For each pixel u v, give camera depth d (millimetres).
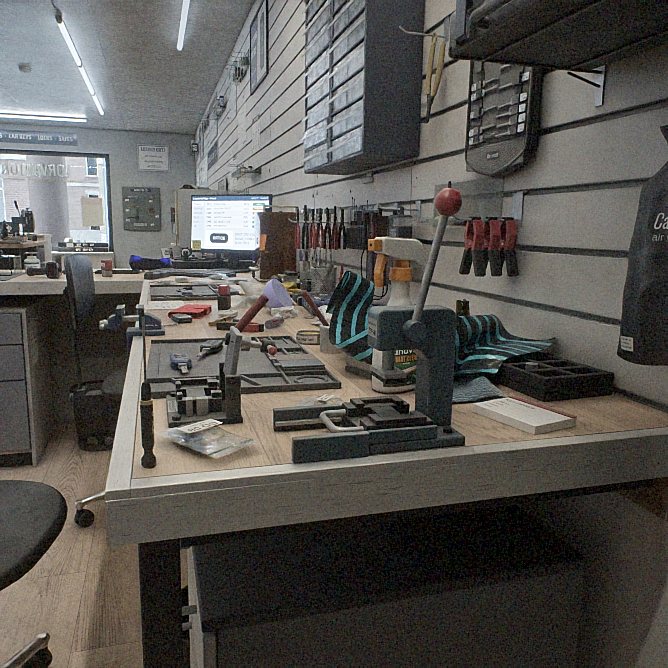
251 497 582
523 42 771
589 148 928
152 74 5605
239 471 589
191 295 2004
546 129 1035
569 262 982
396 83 1470
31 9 3951
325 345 1148
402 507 632
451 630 783
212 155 6580
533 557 824
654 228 732
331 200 2280
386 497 624
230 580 759
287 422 702
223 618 687
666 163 740
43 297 2945
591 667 965
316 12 1851
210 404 746
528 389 872
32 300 2818
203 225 3197
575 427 737
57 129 8689
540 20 690
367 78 1448
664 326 721
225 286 1710
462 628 787
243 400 830
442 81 1385
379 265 843
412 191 1566
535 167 1061
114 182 9022
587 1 631
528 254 1089
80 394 2127
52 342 3145
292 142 2875
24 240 6212
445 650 786
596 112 911
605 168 897
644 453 713
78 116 7856
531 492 676
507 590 798
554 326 1025
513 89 1080
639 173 835
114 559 1925
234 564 795
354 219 2014
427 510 682
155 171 9158
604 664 936
